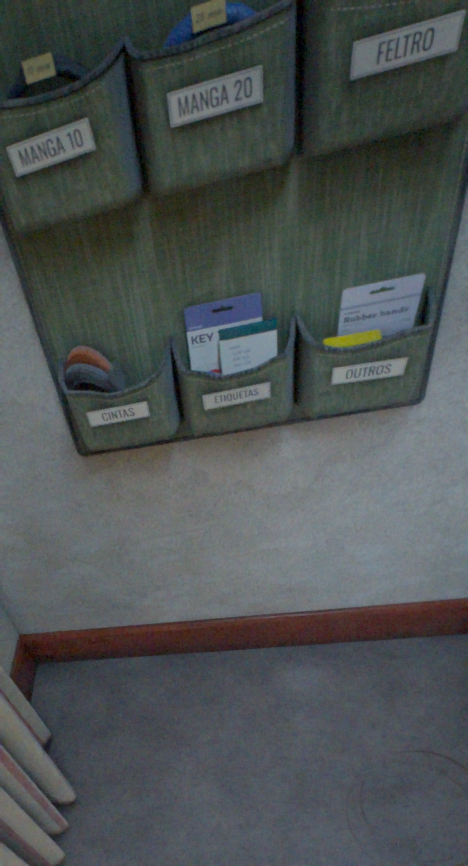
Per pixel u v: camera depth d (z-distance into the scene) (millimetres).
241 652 1374
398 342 713
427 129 610
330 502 1023
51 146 589
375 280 730
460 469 947
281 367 748
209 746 1252
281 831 1112
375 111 555
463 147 619
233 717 1279
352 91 543
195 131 580
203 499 1042
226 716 1284
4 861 879
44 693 1442
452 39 502
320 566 1152
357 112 557
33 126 581
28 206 645
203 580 1214
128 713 1350
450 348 795
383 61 517
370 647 1299
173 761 1252
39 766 1032
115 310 783
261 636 1327
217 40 524
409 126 565
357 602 1228
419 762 1126
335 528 1070
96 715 1368
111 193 631
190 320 782
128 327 799
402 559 1118
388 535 1073
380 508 1024
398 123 563
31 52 591
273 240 702
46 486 1049
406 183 648
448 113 556
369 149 627
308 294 747
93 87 549
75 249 730
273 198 670
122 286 758
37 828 983
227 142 585
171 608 1297
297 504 1033
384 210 670
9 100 564
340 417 891
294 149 630
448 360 808
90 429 863
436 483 972
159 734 1298
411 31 499
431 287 726
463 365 812
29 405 921
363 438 917
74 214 650
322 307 759
